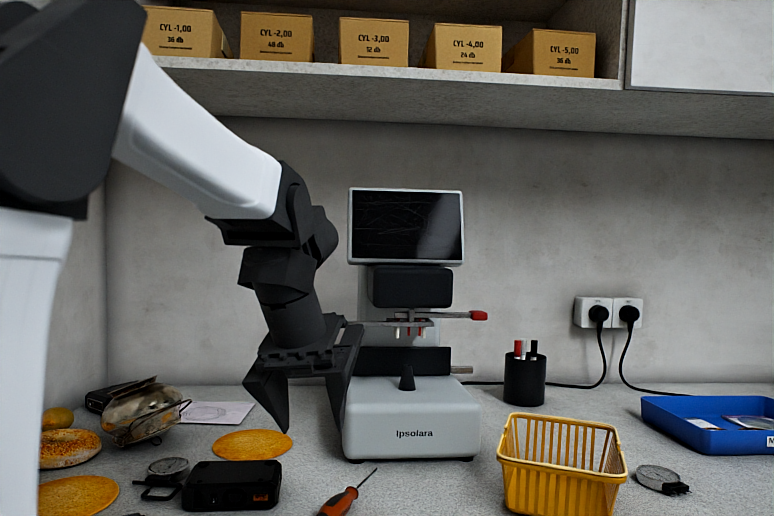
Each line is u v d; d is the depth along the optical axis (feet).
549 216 3.720
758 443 2.543
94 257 3.292
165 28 2.527
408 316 2.572
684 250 3.831
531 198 3.698
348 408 2.345
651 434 2.812
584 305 3.657
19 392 0.741
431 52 2.757
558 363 3.812
